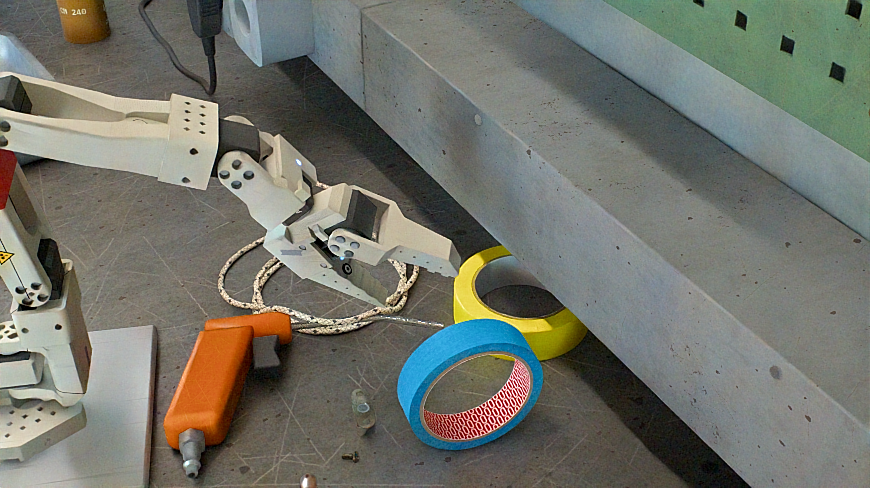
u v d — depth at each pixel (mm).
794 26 600
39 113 627
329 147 1045
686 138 716
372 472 718
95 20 1216
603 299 683
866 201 620
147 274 889
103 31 1231
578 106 750
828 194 645
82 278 885
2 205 610
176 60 1177
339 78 968
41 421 717
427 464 724
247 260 903
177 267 896
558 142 713
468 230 935
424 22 858
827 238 627
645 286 636
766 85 634
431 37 837
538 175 707
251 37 977
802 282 595
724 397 600
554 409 764
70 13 1202
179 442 713
